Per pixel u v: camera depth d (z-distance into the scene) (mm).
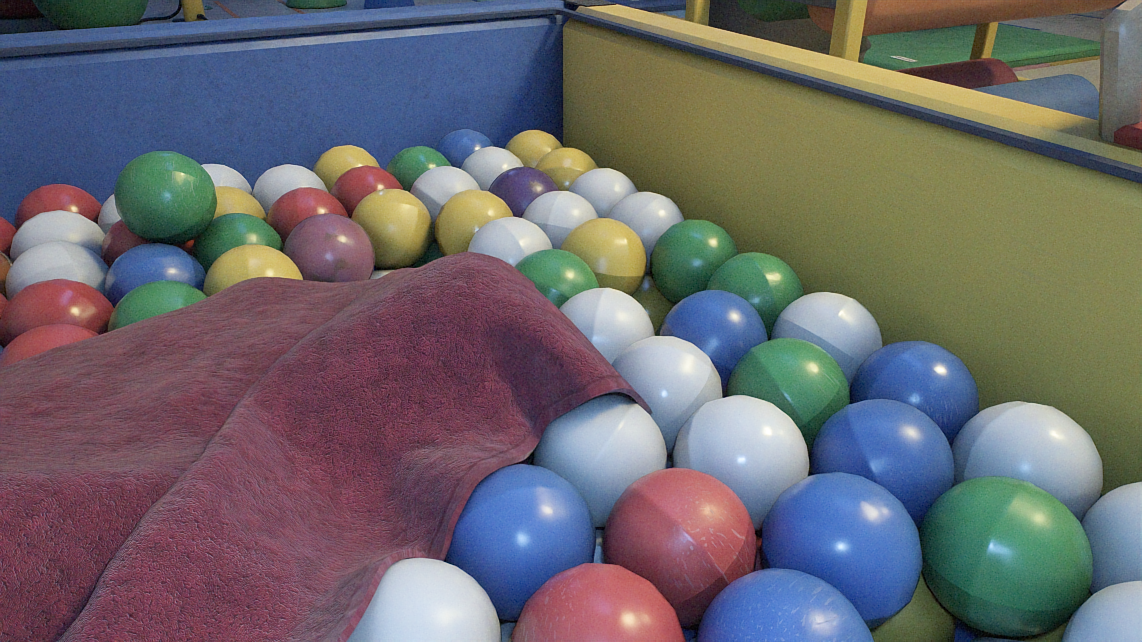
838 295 571
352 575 356
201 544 338
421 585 339
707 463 439
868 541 373
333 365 438
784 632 322
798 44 1981
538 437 448
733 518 388
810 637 320
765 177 731
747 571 388
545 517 384
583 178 806
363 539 403
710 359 551
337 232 688
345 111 940
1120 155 481
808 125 671
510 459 418
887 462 431
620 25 895
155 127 858
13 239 698
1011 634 386
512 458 419
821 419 493
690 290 677
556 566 381
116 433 432
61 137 823
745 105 733
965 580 382
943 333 597
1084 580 374
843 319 552
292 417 428
